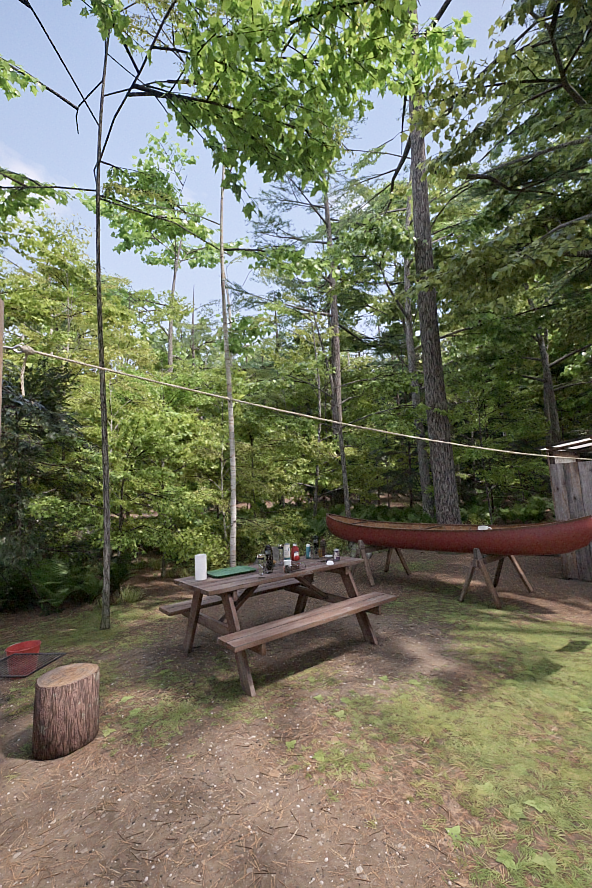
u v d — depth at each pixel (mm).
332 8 4713
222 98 4400
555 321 10152
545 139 7078
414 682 3108
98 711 2683
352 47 5199
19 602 6086
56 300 13453
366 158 17749
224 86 4252
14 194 5550
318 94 3905
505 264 7356
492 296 7199
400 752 2305
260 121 4415
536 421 10566
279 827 1842
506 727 2498
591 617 4380
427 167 7977
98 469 6327
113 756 2417
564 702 2744
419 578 6585
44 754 2421
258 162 4720
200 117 4907
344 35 4874
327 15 4866
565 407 23429
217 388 17222
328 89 5377
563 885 1533
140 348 13592
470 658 3487
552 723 2515
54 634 4748
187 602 4164
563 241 6887
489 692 2914
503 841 1719
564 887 1523
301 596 4785
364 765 2212
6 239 12746
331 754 2317
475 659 3462
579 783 2024
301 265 5923
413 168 9829
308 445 11415
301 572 3805
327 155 4520
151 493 6996
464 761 2209
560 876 1565
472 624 4319
